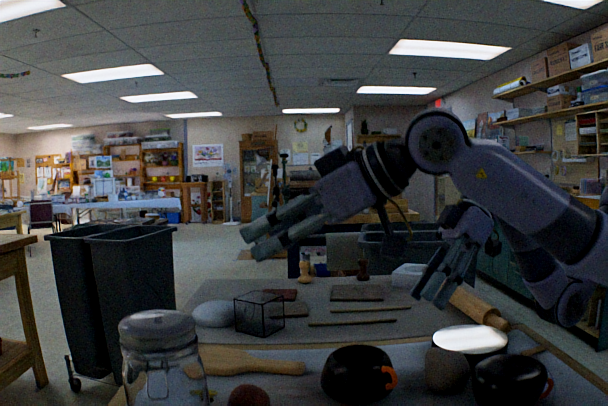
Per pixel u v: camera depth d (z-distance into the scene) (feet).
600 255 1.259
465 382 1.912
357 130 26.613
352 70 16.590
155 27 10.212
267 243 1.637
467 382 2.027
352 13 9.965
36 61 11.573
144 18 9.428
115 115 26.199
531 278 2.286
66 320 6.180
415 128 1.386
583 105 9.189
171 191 31.501
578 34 9.868
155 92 19.468
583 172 10.389
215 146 31.065
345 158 1.552
